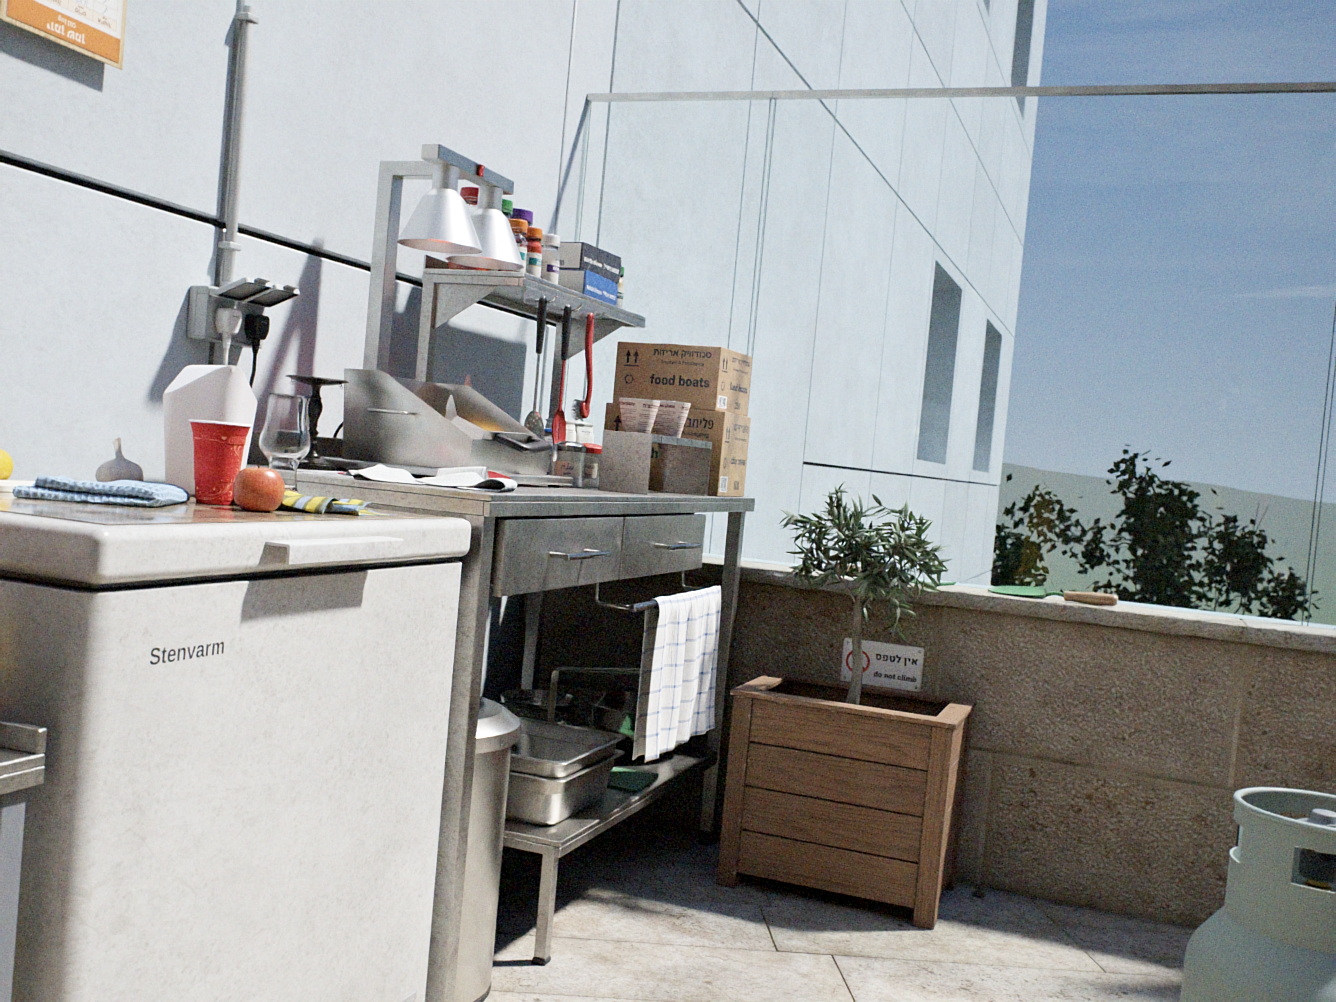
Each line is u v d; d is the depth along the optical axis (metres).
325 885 1.674
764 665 3.305
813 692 3.203
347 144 2.616
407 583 1.790
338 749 1.672
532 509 2.093
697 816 3.369
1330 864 1.666
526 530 2.089
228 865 1.486
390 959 1.844
